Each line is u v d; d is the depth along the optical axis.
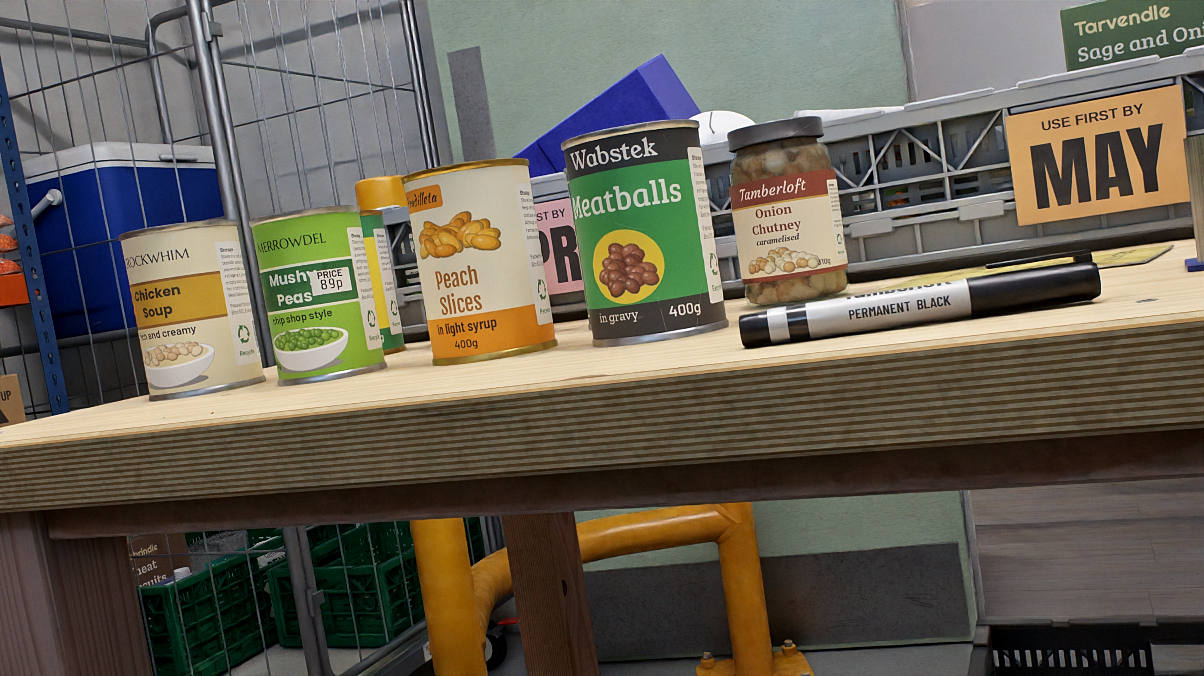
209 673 2.175
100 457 0.537
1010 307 0.416
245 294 0.719
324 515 0.532
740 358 0.411
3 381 1.867
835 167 0.787
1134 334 0.348
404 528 2.624
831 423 0.390
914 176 0.766
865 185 0.780
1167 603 2.296
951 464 0.411
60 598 0.615
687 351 0.472
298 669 2.169
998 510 3.177
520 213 0.610
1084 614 2.307
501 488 0.490
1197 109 0.693
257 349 0.726
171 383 0.689
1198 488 3.083
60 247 2.134
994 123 0.741
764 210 0.651
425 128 2.447
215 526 0.561
